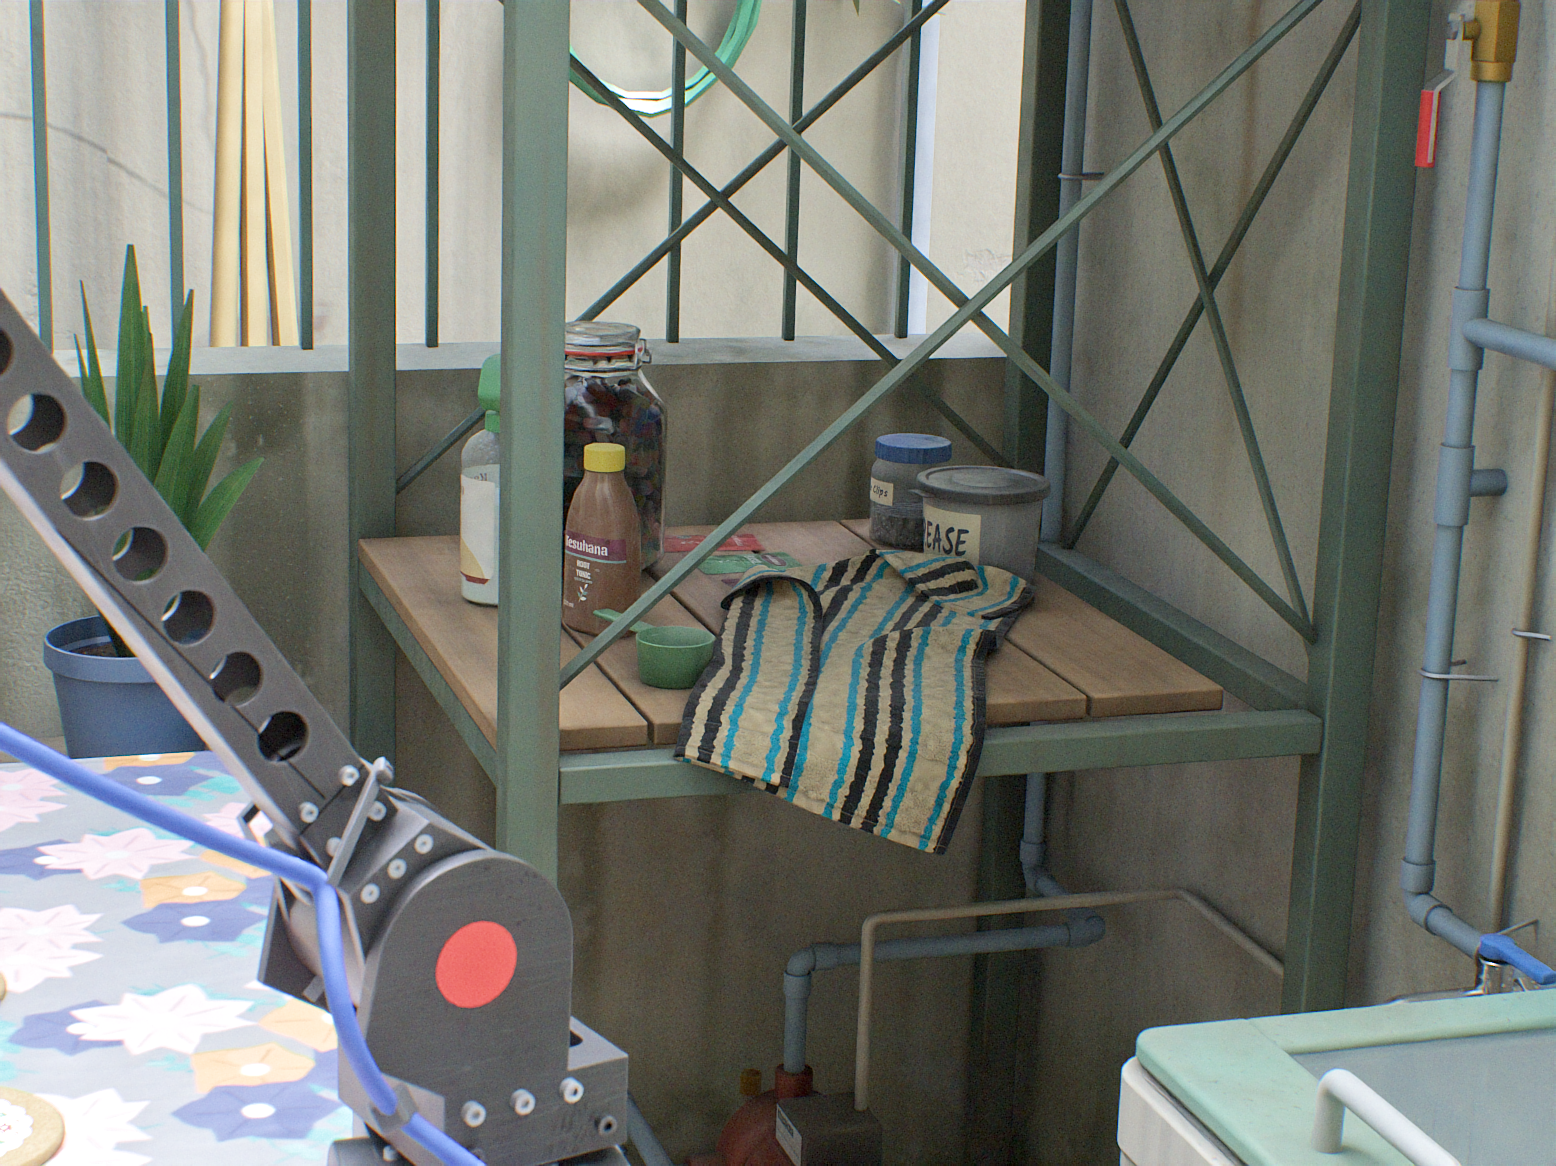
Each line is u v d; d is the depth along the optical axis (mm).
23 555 2730
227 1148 1214
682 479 2912
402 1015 945
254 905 1492
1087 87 2810
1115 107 2837
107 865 1542
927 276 2164
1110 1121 2957
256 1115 1246
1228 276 2619
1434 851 2314
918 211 4560
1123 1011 2913
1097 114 2879
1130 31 2663
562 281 2050
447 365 2827
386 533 2760
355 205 2675
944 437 2988
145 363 2504
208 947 1433
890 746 2220
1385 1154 1450
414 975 944
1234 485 2625
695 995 3058
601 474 2405
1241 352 2600
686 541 2768
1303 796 2376
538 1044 978
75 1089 1266
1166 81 2724
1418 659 2325
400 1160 1000
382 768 946
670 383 2883
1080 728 2288
